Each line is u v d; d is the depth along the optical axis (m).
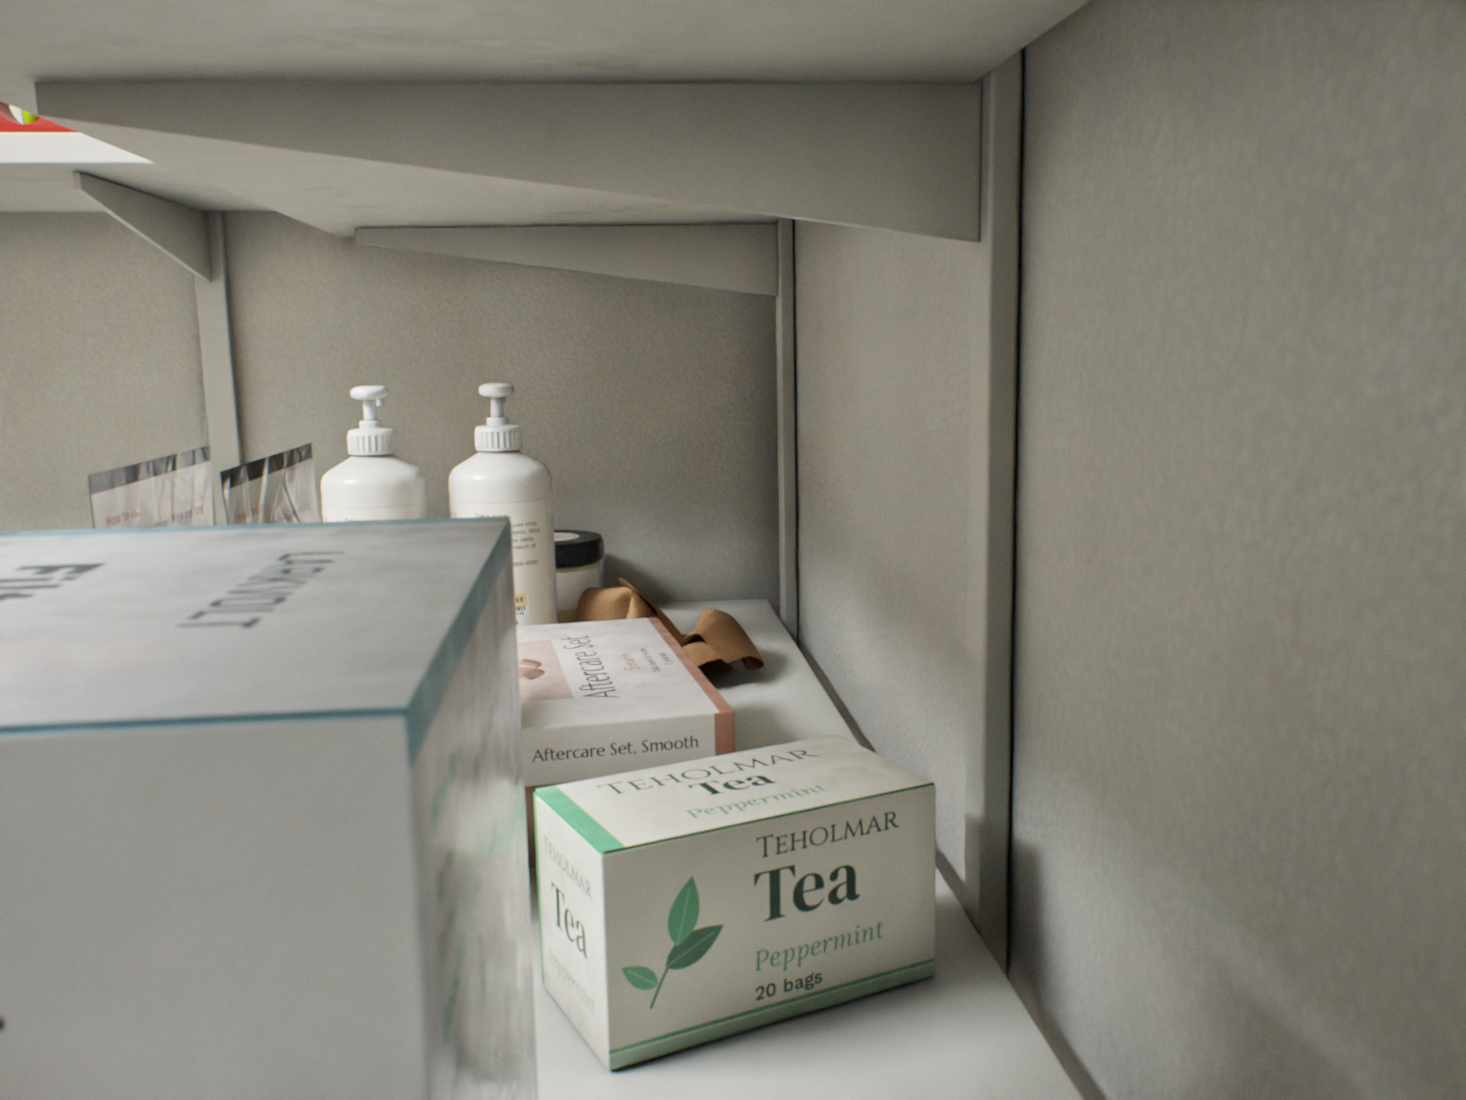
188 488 0.538
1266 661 0.305
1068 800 0.442
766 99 0.461
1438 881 0.244
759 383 1.137
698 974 0.424
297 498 0.540
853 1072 0.413
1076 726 0.432
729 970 0.430
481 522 0.304
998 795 0.503
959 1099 0.397
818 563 0.959
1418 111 0.242
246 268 1.079
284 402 1.099
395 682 0.161
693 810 0.435
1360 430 0.263
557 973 0.452
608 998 0.410
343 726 0.149
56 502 1.094
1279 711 0.299
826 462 0.908
